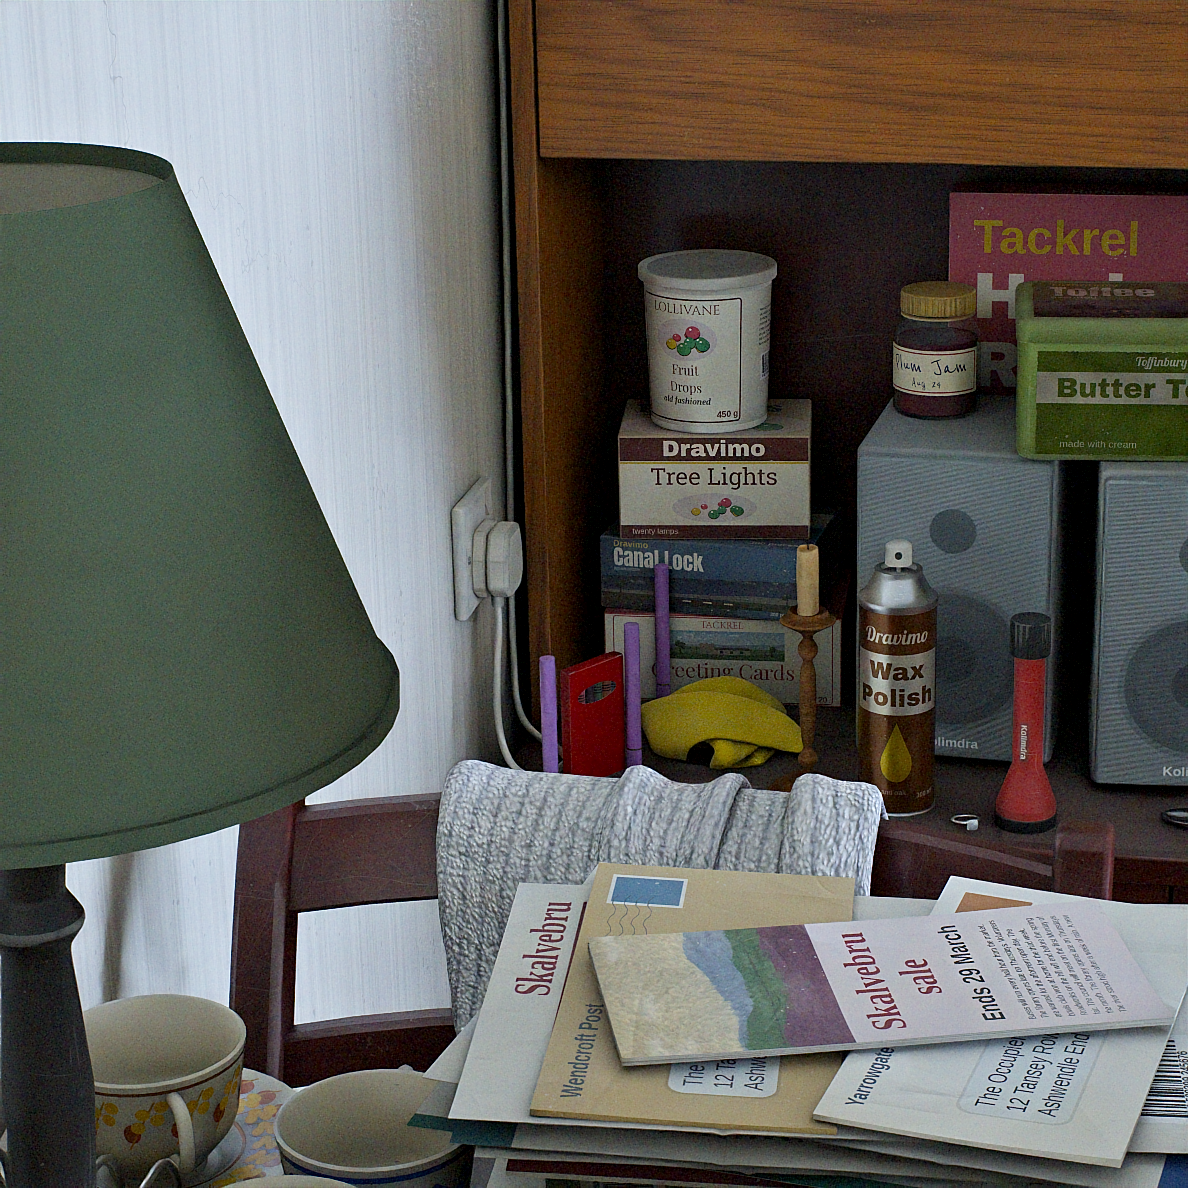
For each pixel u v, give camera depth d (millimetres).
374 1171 1180
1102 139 2030
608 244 2356
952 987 1117
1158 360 2038
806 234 2318
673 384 2250
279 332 1691
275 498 929
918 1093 1048
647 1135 1052
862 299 2325
